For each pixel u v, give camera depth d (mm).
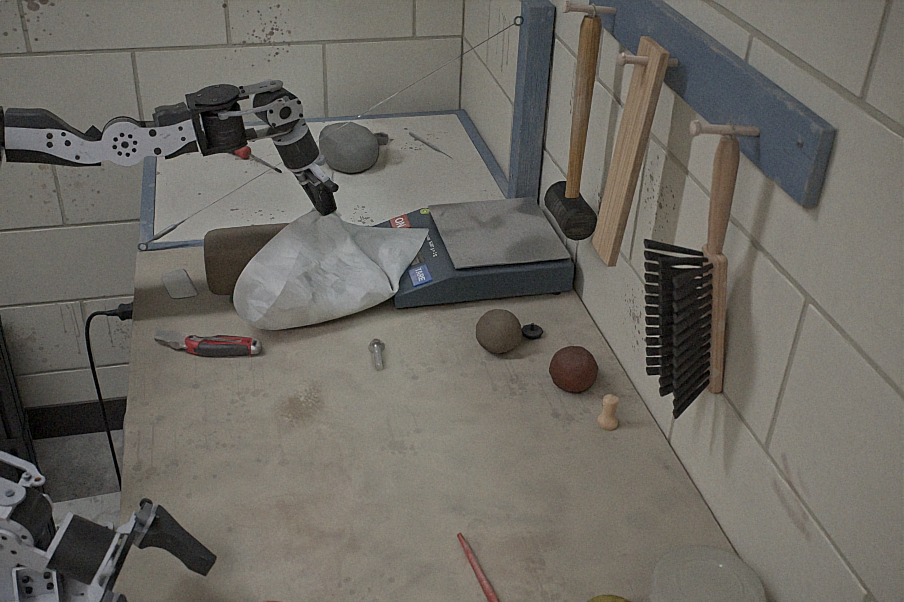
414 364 1438
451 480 1239
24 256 2260
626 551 1151
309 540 1148
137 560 1114
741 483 1139
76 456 2481
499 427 1328
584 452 1292
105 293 2358
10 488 950
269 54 2135
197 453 1265
